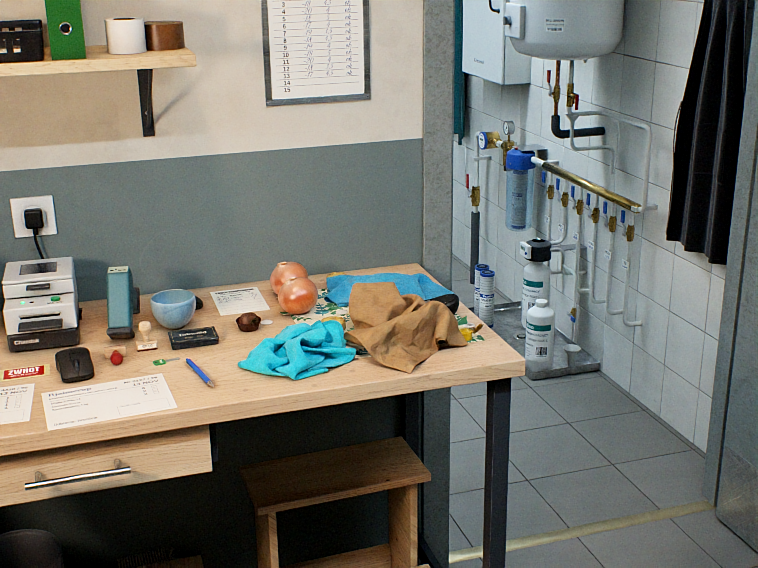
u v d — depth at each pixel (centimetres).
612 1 330.1
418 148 230.8
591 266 374.3
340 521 257.3
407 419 248.0
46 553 218.2
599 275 385.2
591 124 377.7
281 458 232.9
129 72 206.3
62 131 206.1
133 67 183.3
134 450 171.7
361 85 221.7
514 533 290.0
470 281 489.7
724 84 292.1
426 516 263.4
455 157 514.3
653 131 338.6
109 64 181.9
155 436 172.1
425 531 264.9
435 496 262.2
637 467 323.8
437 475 260.3
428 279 225.0
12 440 161.5
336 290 216.8
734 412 280.6
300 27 213.6
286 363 183.5
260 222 225.1
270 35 212.2
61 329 193.1
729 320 283.1
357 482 222.4
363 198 230.7
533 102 422.1
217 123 215.1
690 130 314.3
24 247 211.2
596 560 277.3
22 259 211.9
